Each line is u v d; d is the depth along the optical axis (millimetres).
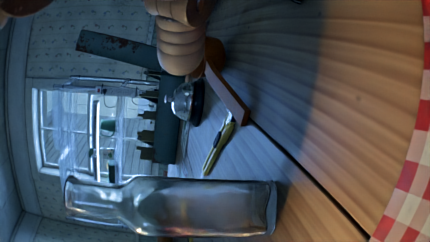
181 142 617
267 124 186
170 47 75
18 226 1963
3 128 1854
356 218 88
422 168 55
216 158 311
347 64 103
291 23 156
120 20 1934
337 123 110
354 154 96
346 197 97
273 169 170
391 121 76
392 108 75
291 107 154
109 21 1912
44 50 1827
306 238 121
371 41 86
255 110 209
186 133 547
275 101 176
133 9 1926
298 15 147
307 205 126
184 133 575
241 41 256
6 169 1918
